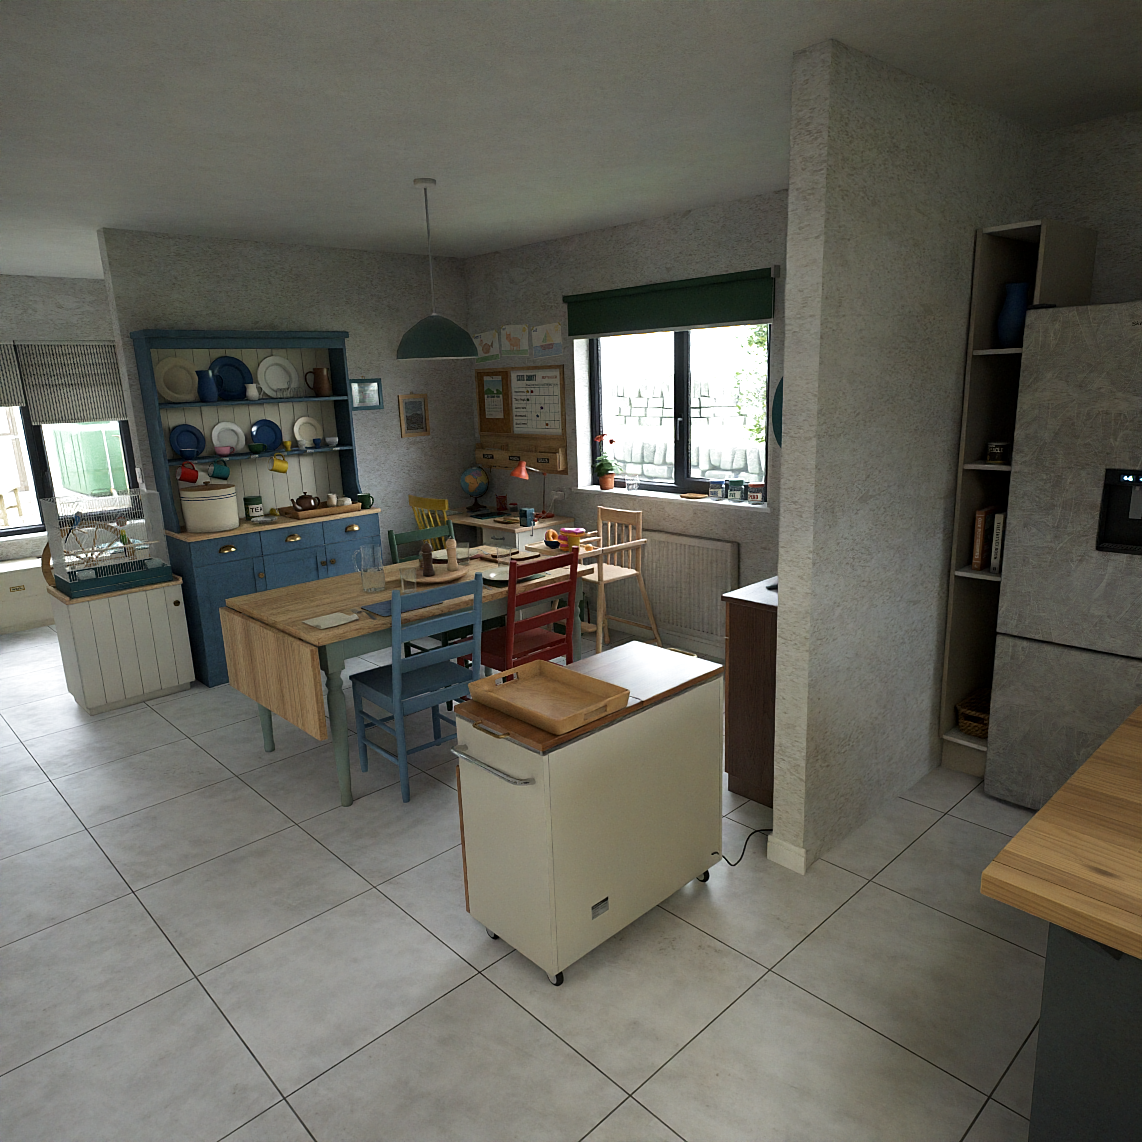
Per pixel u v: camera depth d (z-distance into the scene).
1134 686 2.808
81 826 3.355
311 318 5.352
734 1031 2.192
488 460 6.181
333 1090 2.061
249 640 3.575
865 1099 1.981
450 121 2.842
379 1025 2.259
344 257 5.446
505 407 6.014
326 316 5.419
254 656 3.567
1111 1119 1.562
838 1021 2.213
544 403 5.704
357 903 2.784
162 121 2.748
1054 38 2.344
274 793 3.553
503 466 6.169
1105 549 2.762
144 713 4.490
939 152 2.770
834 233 2.412
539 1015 2.270
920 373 2.919
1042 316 2.799
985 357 3.212
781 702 2.788
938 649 3.394
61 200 3.837
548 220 4.719
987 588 3.591
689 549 4.899
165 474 4.682
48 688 4.930
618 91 2.606
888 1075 2.044
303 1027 2.264
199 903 2.822
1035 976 2.352
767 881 2.816
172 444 4.828
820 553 2.630
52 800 3.578
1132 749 1.712
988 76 2.628
